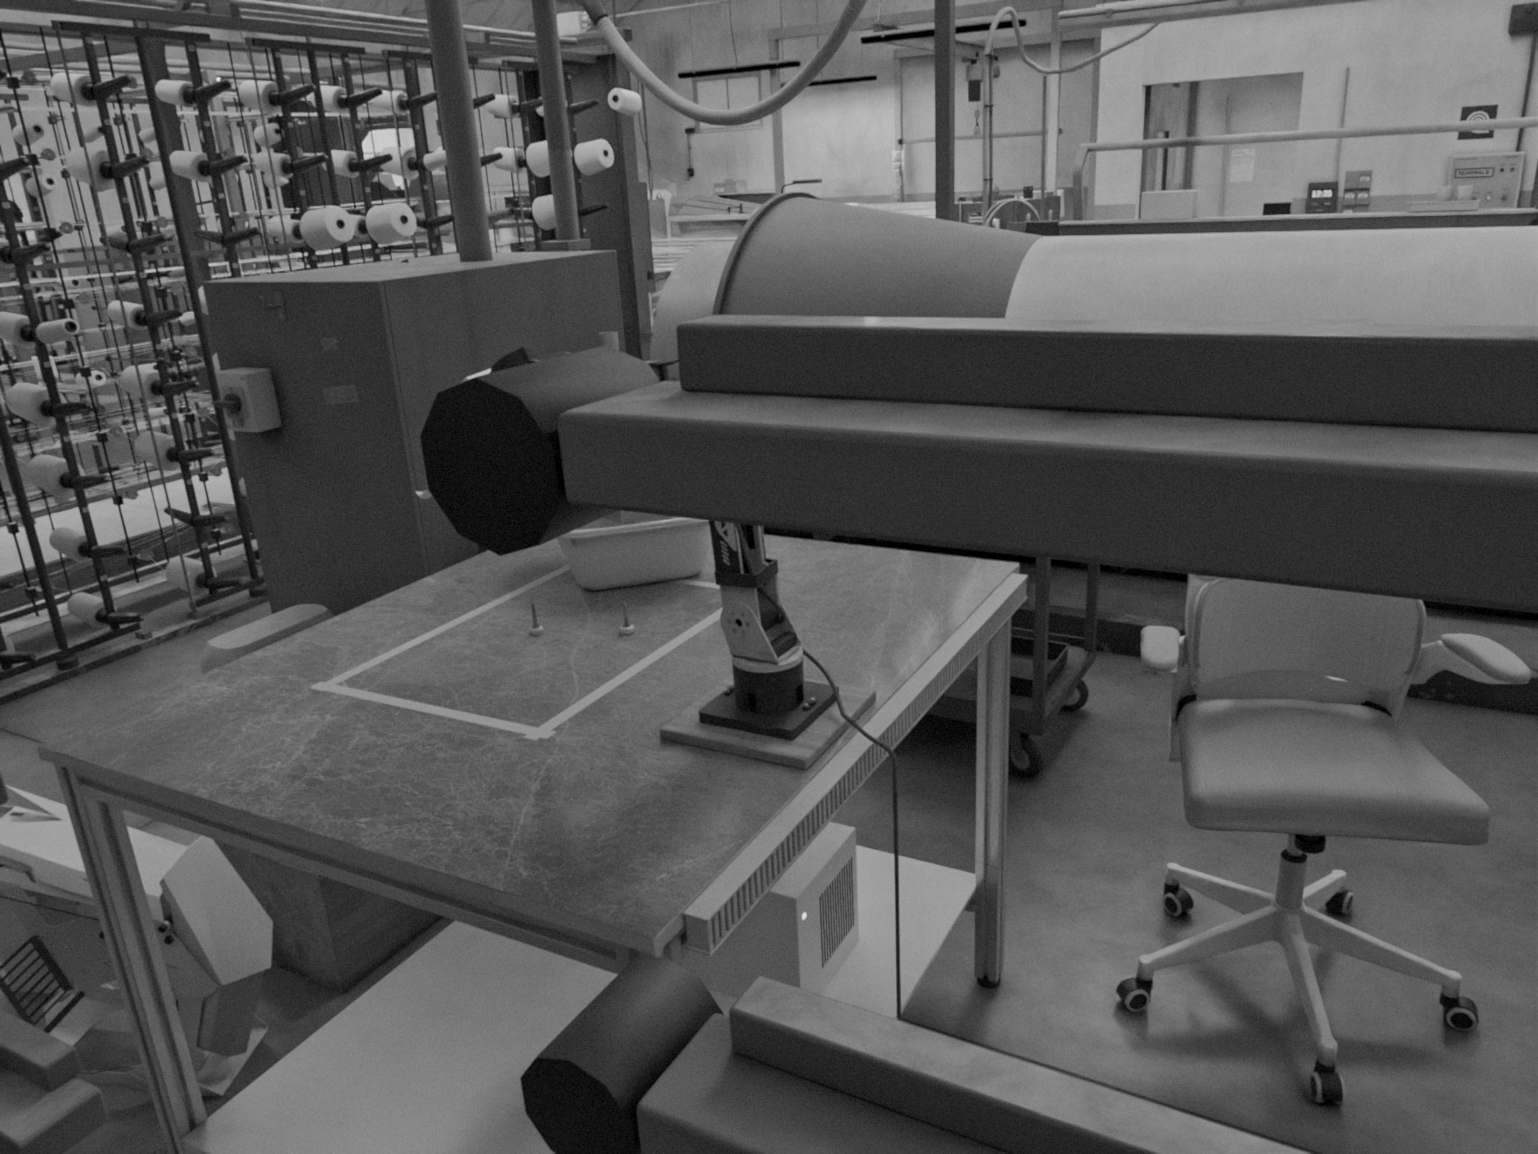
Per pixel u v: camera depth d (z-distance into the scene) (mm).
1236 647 2315
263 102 4704
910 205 11649
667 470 337
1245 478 259
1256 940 2278
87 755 1538
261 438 2600
